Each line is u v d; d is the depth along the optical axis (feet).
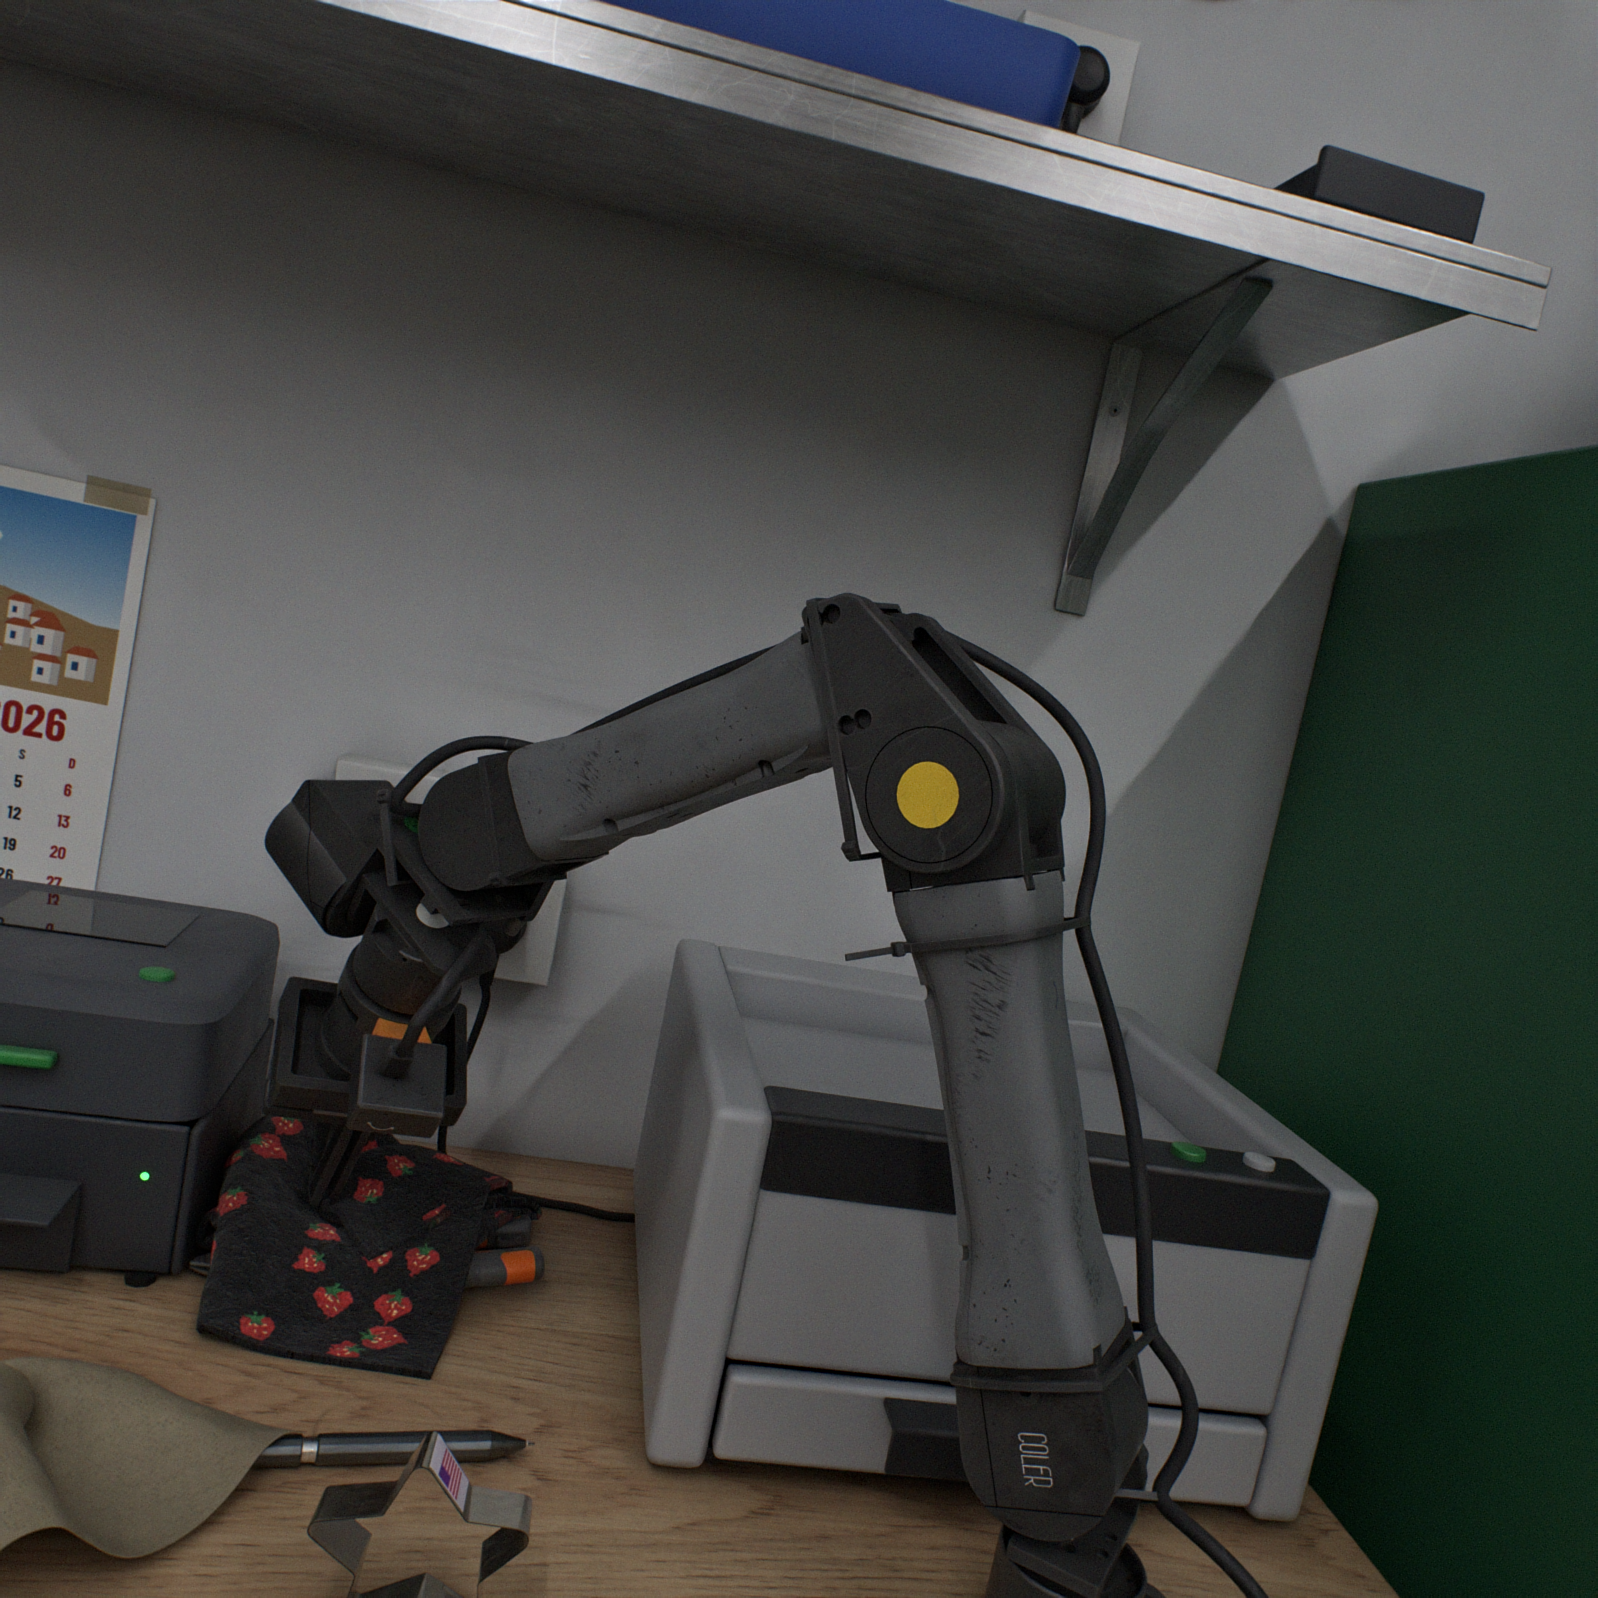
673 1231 2.318
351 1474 2.043
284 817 2.332
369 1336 2.388
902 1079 2.809
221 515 3.024
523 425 3.093
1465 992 2.672
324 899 2.286
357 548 3.077
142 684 3.050
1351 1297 2.320
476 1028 3.083
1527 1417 2.326
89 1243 2.420
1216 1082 2.830
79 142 2.874
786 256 3.126
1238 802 3.493
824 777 3.319
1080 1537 1.825
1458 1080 2.647
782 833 3.323
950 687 2.038
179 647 3.051
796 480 3.204
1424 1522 2.526
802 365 3.168
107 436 2.965
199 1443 1.985
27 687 3.008
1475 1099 2.591
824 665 1.822
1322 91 3.259
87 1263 2.425
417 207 2.993
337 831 2.285
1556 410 3.469
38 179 2.873
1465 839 2.753
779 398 3.171
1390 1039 2.879
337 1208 2.554
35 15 2.532
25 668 3.002
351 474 3.052
